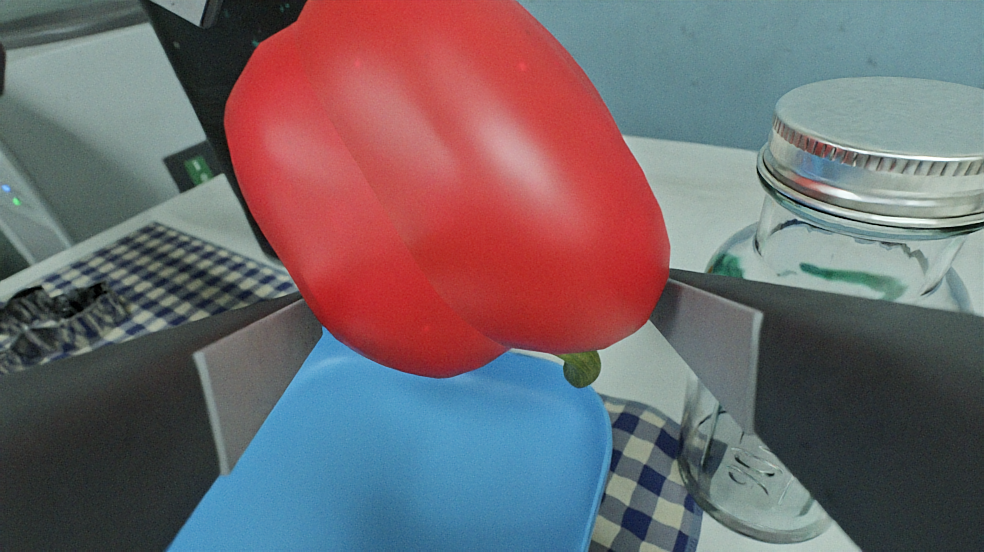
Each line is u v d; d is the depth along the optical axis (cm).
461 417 23.6
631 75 54.2
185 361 6.2
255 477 22.4
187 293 34.9
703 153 42.3
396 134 7.7
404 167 7.8
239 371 7.2
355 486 21.4
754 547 18.0
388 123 7.7
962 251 28.9
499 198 7.4
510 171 7.3
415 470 21.7
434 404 24.4
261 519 20.7
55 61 47.3
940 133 10.1
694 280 8.8
